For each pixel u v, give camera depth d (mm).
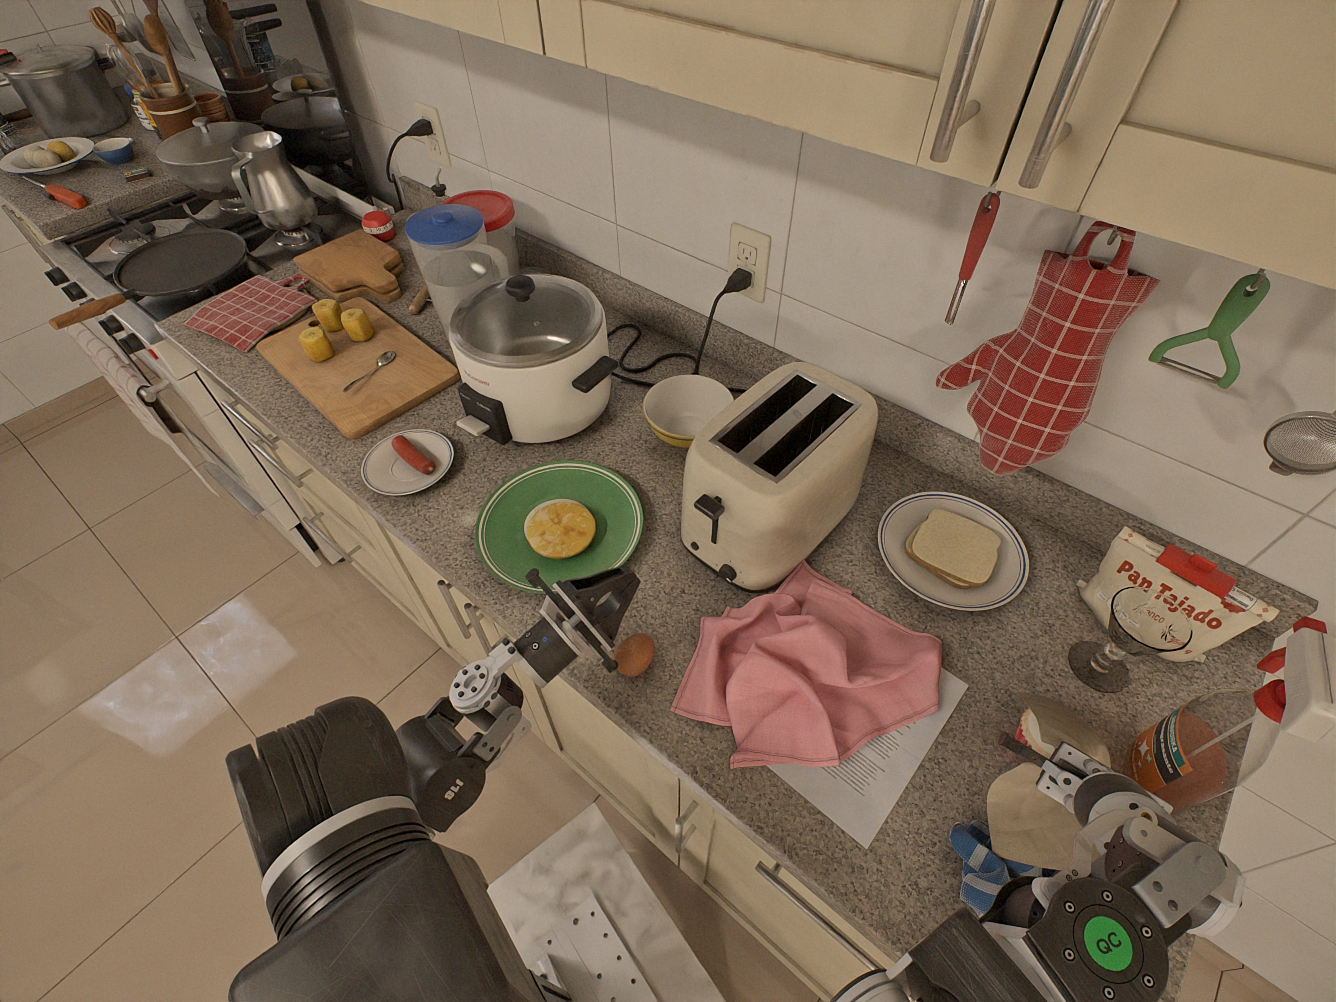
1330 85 333
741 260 1044
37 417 2408
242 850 1509
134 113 1997
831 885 667
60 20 1985
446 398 1148
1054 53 389
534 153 1218
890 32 445
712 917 1414
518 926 1008
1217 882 394
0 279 2159
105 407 2488
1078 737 641
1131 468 845
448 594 1017
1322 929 1109
